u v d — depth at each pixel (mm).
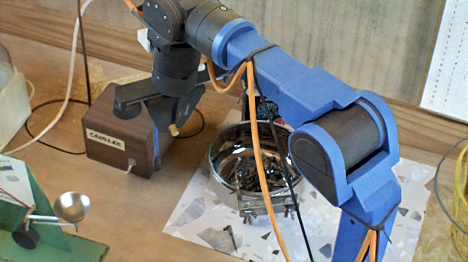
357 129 728
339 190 725
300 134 727
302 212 1218
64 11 1441
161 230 1190
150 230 1190
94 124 1219
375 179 748
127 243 1171
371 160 756
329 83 754
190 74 936
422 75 1235
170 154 1303
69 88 1300
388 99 1288
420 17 1161
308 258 1155
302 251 1164
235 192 1154
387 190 748
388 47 1223
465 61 1152
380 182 750
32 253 1136
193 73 942
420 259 1160
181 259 1153
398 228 1199
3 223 1150
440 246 1179
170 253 1160
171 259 1152
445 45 1148
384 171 755
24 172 1032
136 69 1454
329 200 741
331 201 739
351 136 723
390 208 756
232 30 802
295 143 738
